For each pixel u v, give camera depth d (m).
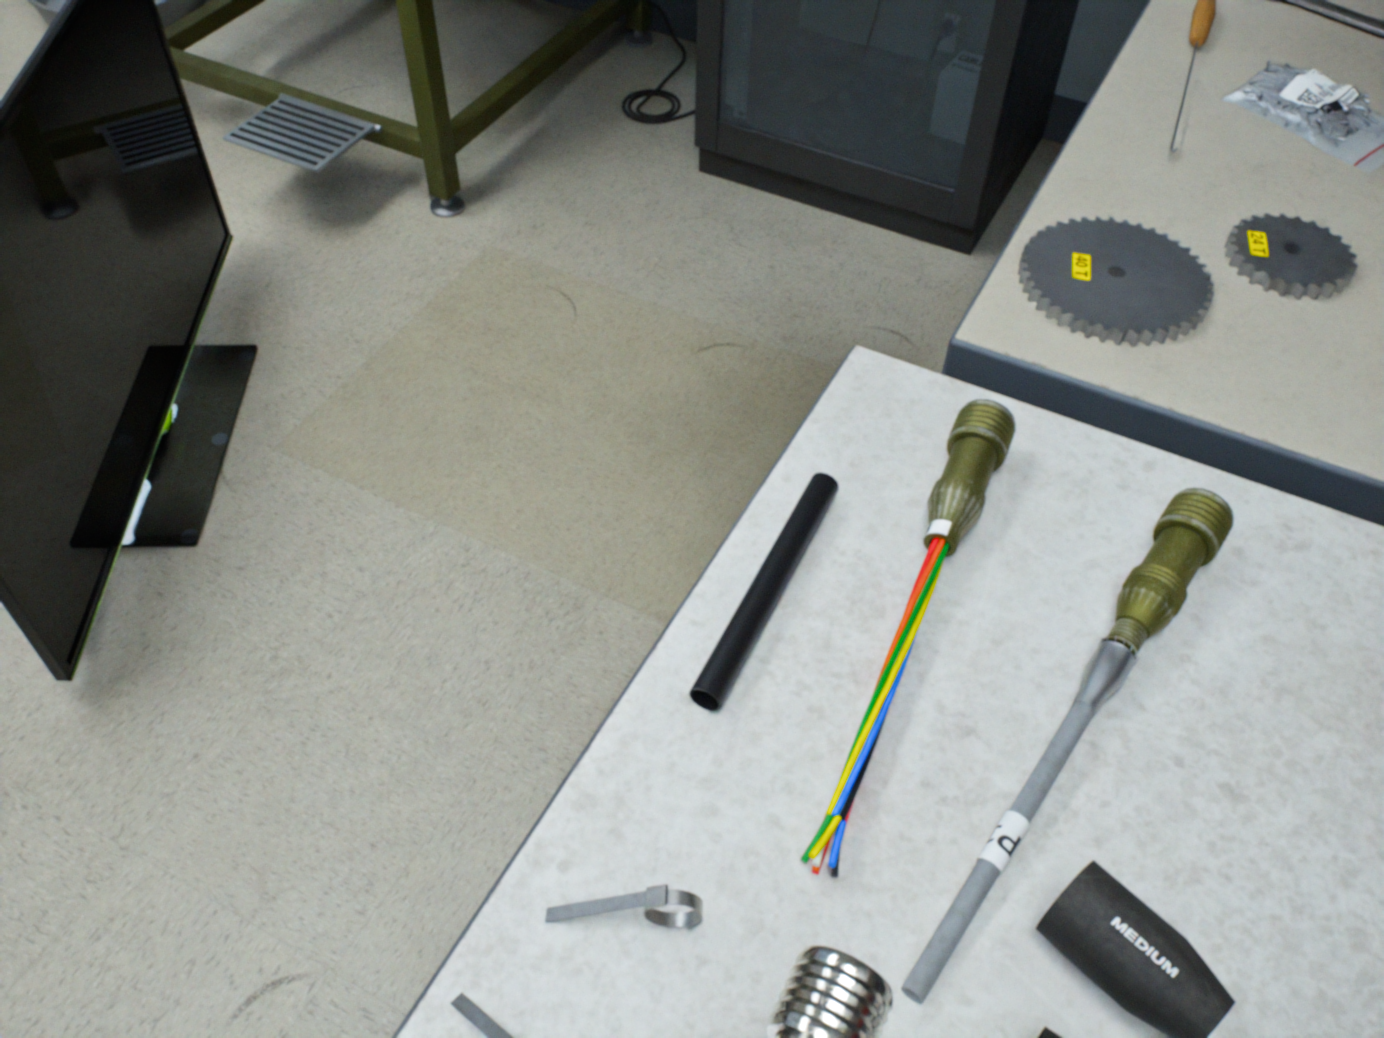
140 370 1.789
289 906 1.411
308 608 1.696
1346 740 0.548
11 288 1.429
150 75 1.839
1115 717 0.554
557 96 2.612
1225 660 0.576
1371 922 0.491
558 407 1.972
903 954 0.480
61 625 1.539
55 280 1.536
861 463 0.658
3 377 1.409
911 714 0.553
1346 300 0.758
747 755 0.538
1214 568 0.613
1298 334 0.736
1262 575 0.610
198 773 1.523
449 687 1.613
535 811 1.496
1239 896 0.498
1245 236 0.784
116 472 1.704
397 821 1.484
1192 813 0.522
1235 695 0.563
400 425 1.939
